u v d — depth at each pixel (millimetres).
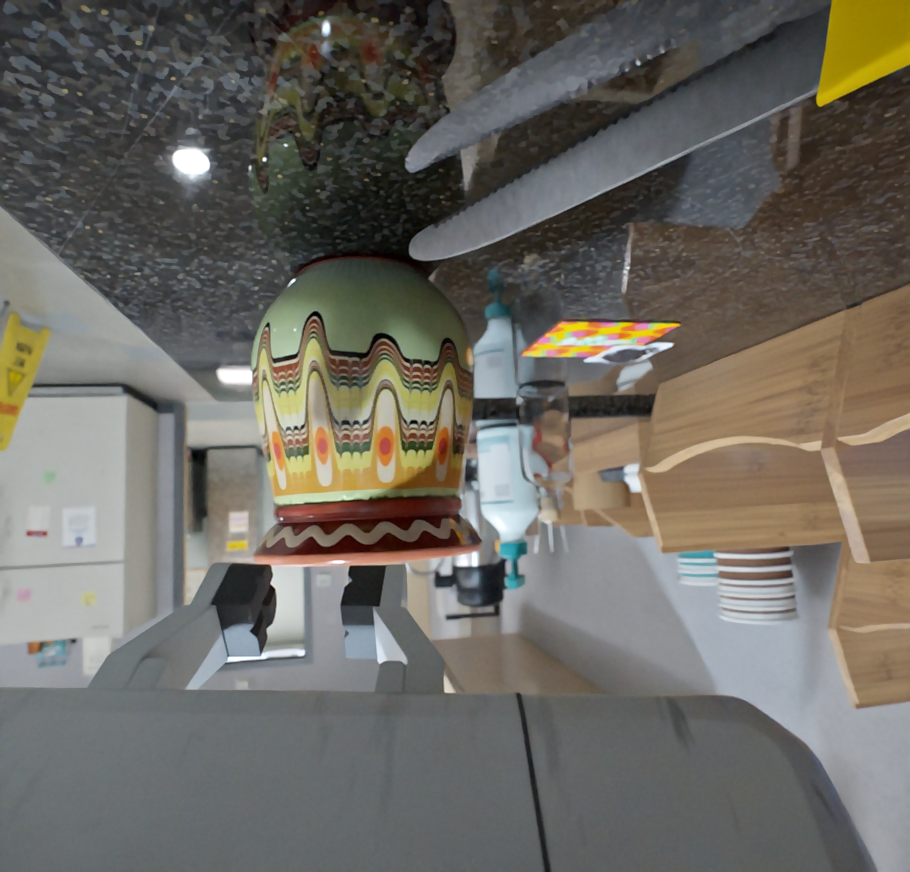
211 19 114
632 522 1039
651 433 473
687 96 129
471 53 126
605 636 1446
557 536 1757
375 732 108
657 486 467
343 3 112
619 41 125
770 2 117
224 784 100
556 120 149
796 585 826
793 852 90
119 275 227
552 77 134
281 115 142
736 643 957
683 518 468
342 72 129
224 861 90
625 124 139
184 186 169
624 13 118
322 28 117
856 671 473
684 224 209
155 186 169
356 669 5071
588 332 329
